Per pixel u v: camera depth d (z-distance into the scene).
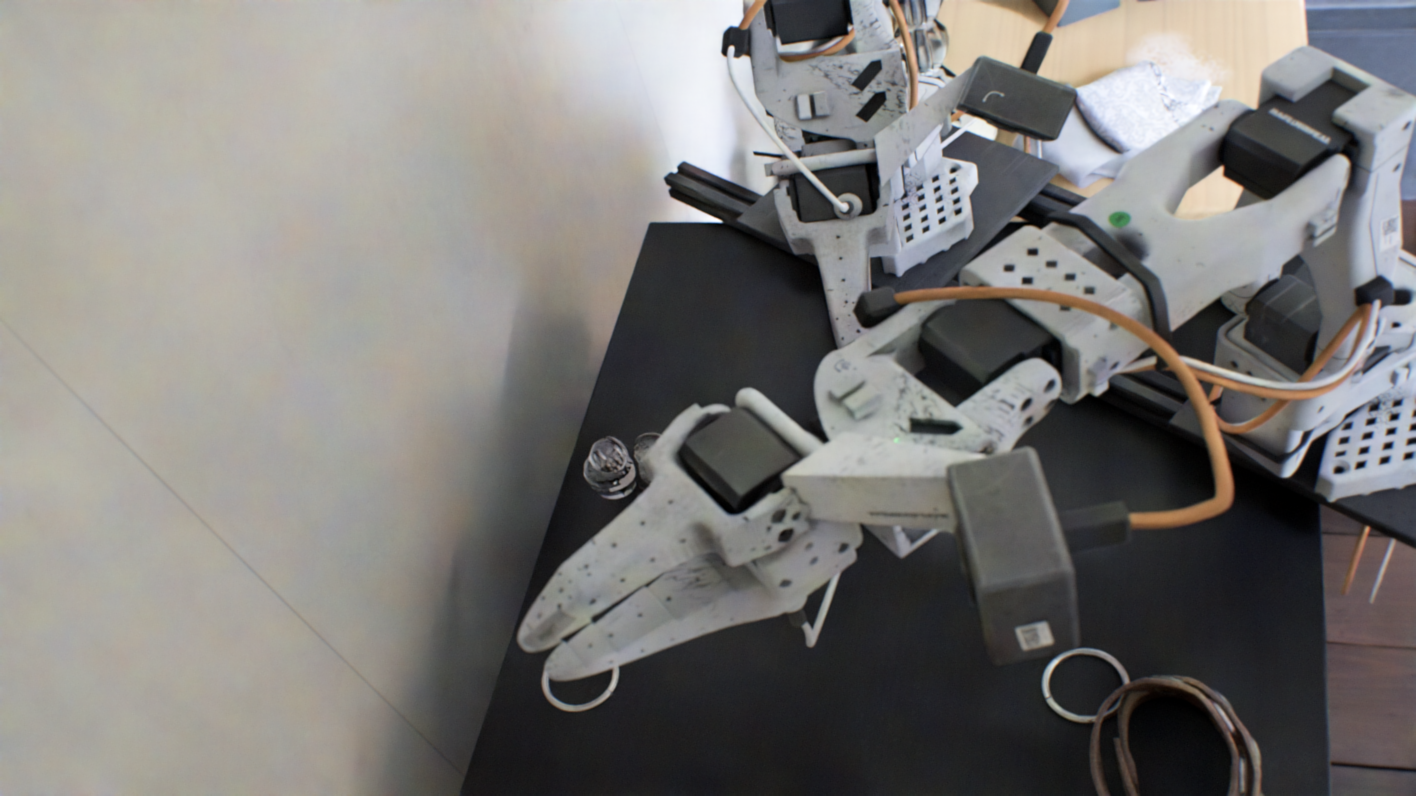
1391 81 1.509
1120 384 0.709
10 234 0.472
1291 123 0.459
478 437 0.825
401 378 0.735
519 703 0.688
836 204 0.529
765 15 0.581
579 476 0.770
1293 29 1.156
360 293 0.692
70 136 0.497
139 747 0.546
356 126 0.681
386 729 0.734
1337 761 1.331
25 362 0.481
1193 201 1.058
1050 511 0.338
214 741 0.593
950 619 0.669
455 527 0.801
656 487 0.394
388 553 0.729
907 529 0.402
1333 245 0.495
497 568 0.857
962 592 0.676
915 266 0.781
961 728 0.633
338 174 0.668
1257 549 0.658
